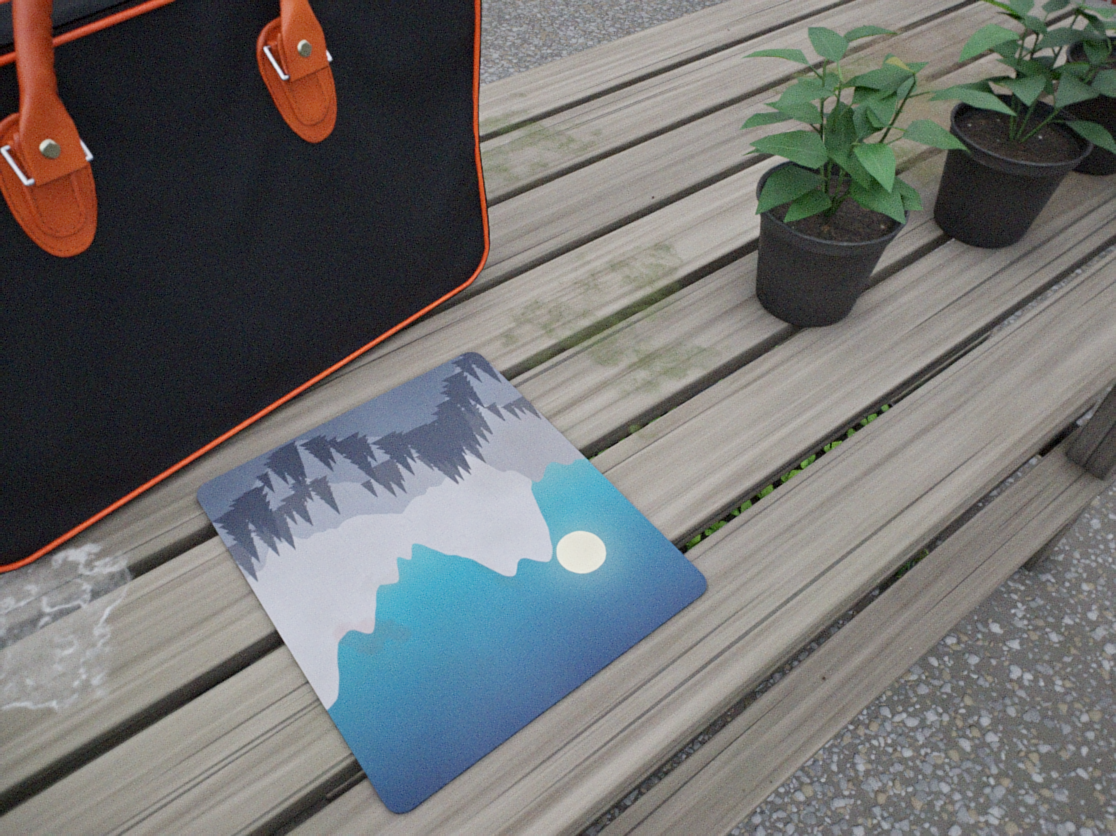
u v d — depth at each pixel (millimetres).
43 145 409
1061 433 1365
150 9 434
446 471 611
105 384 520
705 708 503
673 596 548
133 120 457
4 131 412
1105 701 1326
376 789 466
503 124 929
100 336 502
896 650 1095
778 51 642
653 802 967
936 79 1041
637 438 638
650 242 796
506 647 522
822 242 638
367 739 484
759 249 712
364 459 616
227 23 466
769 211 684
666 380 679
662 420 651
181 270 521
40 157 411
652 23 2857
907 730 1290
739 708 1307
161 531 576
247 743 484
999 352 707
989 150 749
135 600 542
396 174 609
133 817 457
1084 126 719
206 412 598
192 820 456
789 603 549
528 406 653
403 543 570
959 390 677
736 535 583
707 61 1034
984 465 628
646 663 520
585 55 1038
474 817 460
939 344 712
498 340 705
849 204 690
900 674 1076
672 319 726
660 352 699
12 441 494
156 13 440
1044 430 652
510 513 588
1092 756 1269
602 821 1196
